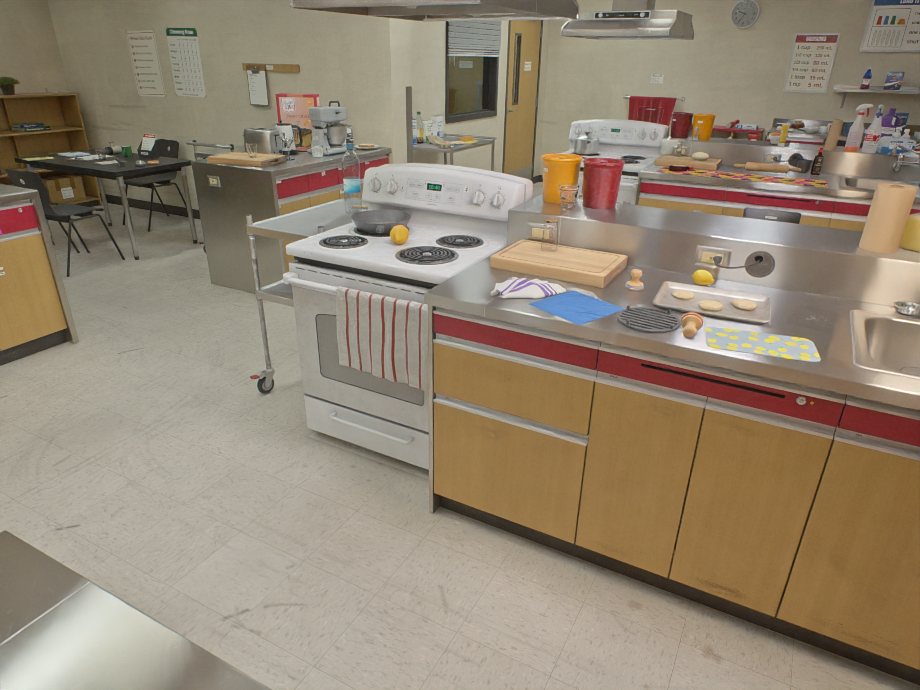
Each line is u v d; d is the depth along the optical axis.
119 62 6.324
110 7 6.100
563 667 1.800
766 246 2.045
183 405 3.110
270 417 3.019
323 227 2.686
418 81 5.735
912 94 6.589
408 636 1.889
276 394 3.224
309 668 1.785
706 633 1.914
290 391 3.255
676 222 2.283
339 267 2.420
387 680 1.754
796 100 7.098
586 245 2.340
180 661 0.770
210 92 5.888
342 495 2.490
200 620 1.931
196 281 4.807
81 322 4.046
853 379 1.485
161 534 2.274
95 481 2.549
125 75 6.352
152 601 1.995
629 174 4.501
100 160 5.406
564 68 8.183
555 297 1.965
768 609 1.844
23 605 0.845
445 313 2.009
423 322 2.203
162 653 0.780
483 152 7.197
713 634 1.911
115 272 4.975
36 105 6.603
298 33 5.183
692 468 1.793
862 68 6.708
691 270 2.189
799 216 2.835
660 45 7.549
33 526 2.302
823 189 3.772
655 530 1.932
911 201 1.888
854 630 1.738
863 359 1.583
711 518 1.823
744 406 1.668
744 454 1.701
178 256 5.392
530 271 2.161
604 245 2.307
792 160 4.337
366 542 2.252
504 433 2.077
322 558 2.177
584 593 2.051
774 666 1.813
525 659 1.822
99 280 4.796
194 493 2.489
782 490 1.687
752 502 1.742
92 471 2.610
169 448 2.770
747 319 1.780
